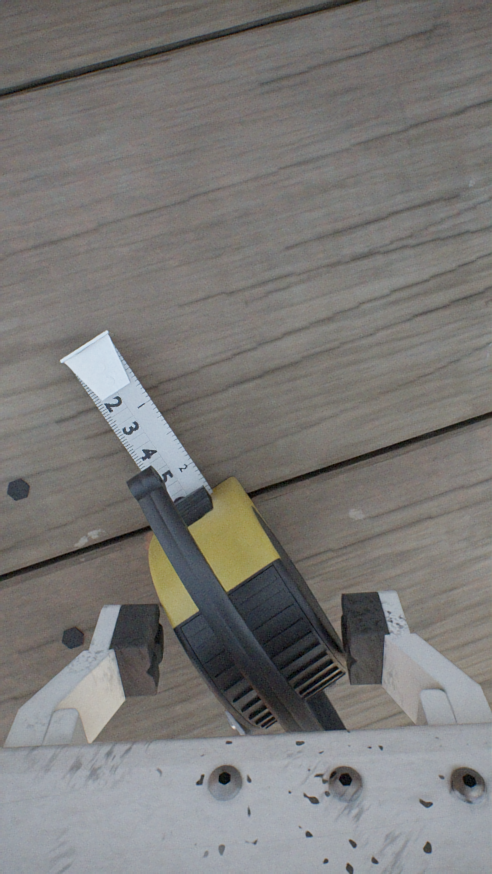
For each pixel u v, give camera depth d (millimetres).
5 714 205
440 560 218
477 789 96
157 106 195
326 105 201
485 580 220
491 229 210
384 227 206
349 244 205
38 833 95
